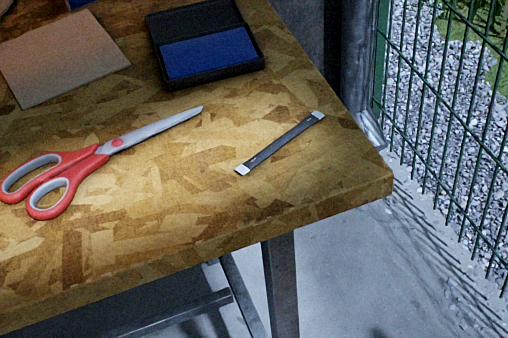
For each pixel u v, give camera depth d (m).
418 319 1.366
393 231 1.522
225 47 0.738
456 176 1.353
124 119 0.692
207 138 0.663
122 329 1.147
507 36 1.049
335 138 0.648
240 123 0.674
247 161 0.629
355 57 1.503
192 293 1.452
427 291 1.409
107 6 0.839
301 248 1.510
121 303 1.449
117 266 0.565
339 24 1.539
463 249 1.473
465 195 1.588
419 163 1.668
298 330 0.836
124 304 1.446
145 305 1.440
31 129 0.692
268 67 0.731
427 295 1.402
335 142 0.645
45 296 0.551
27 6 0.854
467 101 1.795
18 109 0.716
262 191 0.610
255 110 0.685
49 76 0.746
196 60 0.727
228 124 0.674
